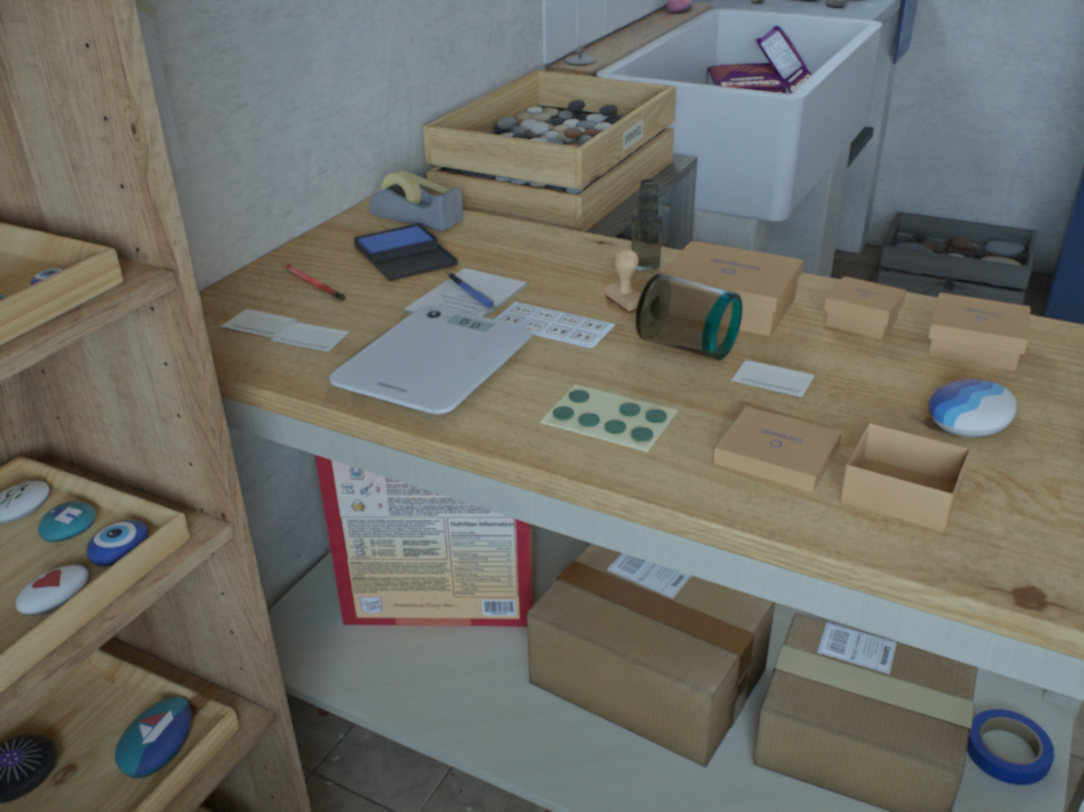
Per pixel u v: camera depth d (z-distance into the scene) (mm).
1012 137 3135
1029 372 1215
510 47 2060
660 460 1077
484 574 1623
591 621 1482
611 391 1196
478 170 1775
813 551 949
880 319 1274
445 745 1483
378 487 1537
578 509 1118
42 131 975
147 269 984
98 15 867
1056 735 1477
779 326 1325
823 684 1411
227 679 1333
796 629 1501
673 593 1525
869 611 998
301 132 1566
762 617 1482
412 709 1540
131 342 1072
